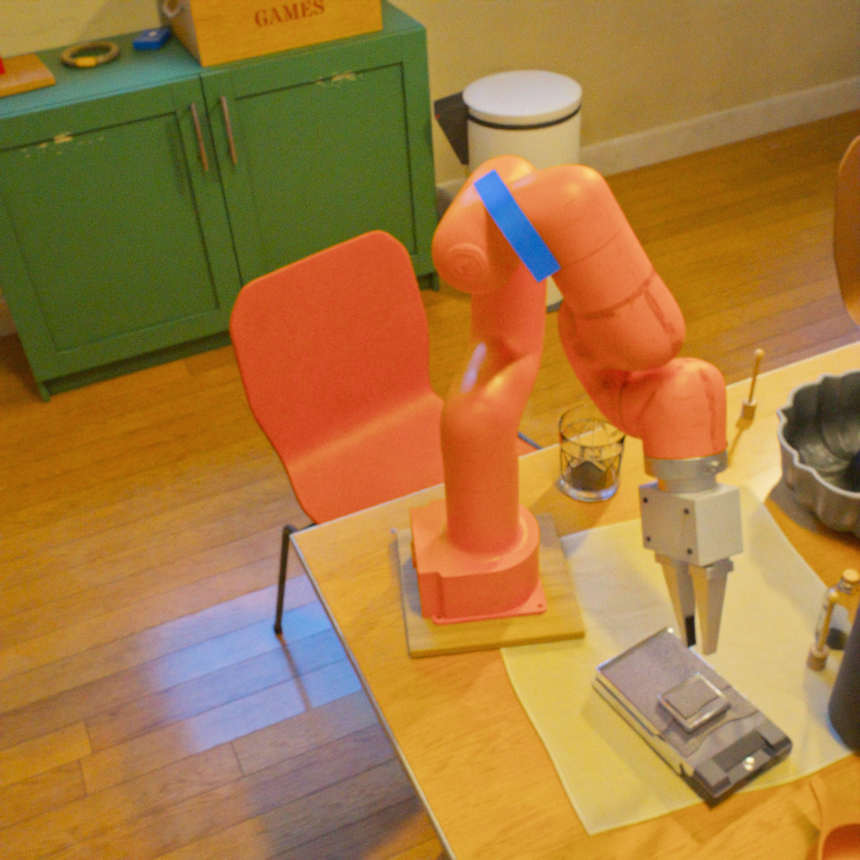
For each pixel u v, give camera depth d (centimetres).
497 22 315.3
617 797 101.0
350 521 133.5
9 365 296.4
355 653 117.0
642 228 332.5
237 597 222.0
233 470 254.3
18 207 246.9
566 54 330.9
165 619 218.6
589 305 90.1
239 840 178.7
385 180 281.7
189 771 189.9
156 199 259.3
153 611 220.6
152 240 265.1
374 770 187.5
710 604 99.5
